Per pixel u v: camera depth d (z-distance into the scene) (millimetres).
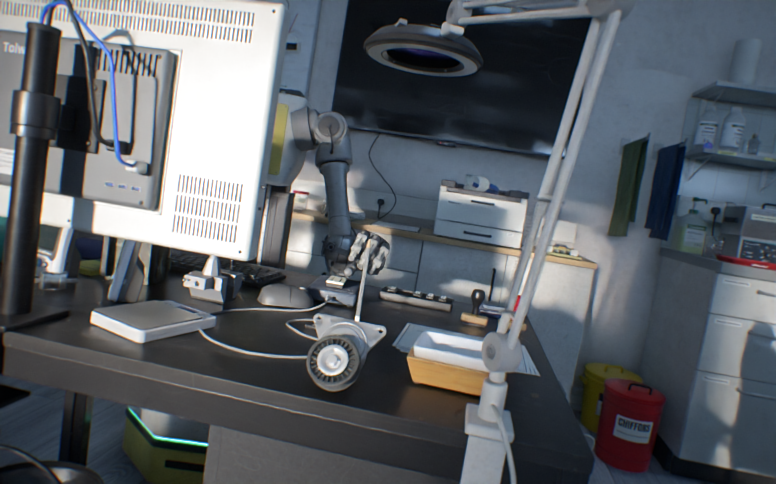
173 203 683
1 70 686
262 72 657
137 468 1539
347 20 2574
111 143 642
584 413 2378
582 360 2592
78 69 670
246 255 674
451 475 533
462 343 697
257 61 657
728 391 1918
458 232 2213
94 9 684
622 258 2539
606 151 2522
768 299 1882
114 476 1483
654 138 2488
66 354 585
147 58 656
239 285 905
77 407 1310
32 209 624
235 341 686
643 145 2248
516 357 521
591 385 2339
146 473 1434
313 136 1512
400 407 560
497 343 524
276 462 637
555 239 2538
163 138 671
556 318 2187
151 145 662
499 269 2209
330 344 586
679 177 2211
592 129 2526
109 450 1606
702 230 2299
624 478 1943
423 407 570
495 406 523
